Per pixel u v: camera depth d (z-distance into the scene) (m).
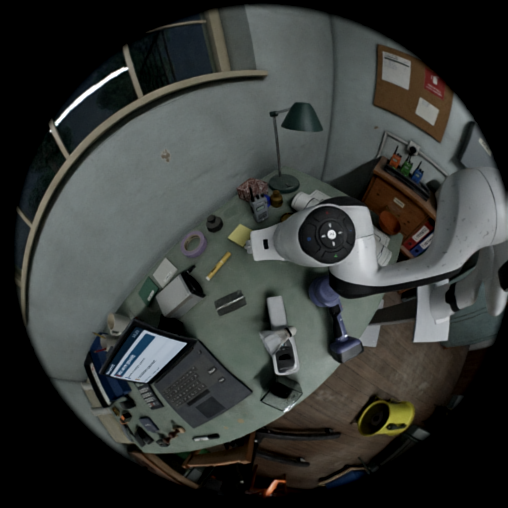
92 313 0.324
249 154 0.592
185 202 0.526
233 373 0.321
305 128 0.278
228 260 0.502
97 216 0.250
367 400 0.549
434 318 0.250
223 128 0.412
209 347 0.365
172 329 0.377
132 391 0.234
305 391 0.272
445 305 0.205
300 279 0.443
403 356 0.667
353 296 0.204
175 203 0.492
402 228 0.654
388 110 0.367
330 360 0.311
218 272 0.484
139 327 0.211
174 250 0.551
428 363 0.471
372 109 0.459
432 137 0.238
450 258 0.070
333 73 0.373
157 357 0.263
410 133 0.373
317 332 0.360
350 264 0.199
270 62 0.232
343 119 0.698
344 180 1.168
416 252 0.671
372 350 0.804
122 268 0.427
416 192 0.461
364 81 0.296
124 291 0.478
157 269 0.507
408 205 0.531
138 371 0.218
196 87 0.217
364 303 0.375
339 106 0.620
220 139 0.442
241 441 0.463
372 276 0.183
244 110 0.399
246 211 0.604
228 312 0.414
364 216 0.182
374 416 0.333
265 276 0.461
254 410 0.251
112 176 0.234
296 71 0.312
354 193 1.182
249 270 0.476
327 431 0.428
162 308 0.355
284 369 0.277
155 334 0.246
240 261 0.495
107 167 0.202
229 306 0.423
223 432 0.194
